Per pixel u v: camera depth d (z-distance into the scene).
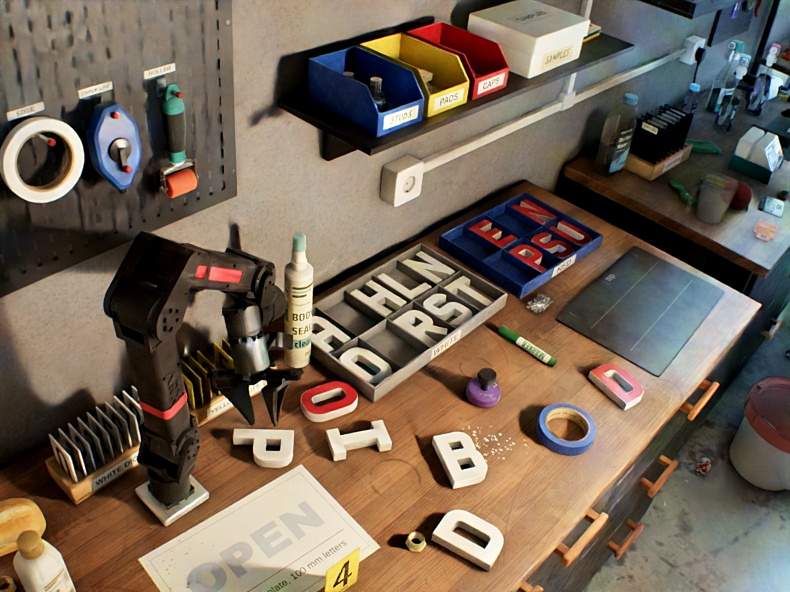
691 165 2.260
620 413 1.384
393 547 1.126
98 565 1.053
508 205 1.887
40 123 0.897
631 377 1.434
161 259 0.935
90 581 1.032
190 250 0.915
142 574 1.050
